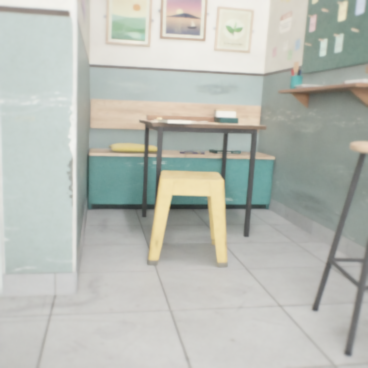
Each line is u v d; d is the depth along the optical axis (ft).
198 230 8.808
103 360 4.134
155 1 10.759
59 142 5.176
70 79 5.056
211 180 6.602
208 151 11.406
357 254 7.216
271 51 11.051
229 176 10.586
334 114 8.028
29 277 5.421
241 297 5.672
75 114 5.142
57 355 4.187
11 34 4.861
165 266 6.695
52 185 5.263
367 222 6.993
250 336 4.685
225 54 11.294
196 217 9.889
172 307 5.305
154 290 5.790
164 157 10.232
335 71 8.014
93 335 4.582
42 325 4.749
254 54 11.417
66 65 5.019
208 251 7.501
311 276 6.510
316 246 8.029
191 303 5.436
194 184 6.598
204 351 4.356
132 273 6.360
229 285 6.052
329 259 5.133
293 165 9.700
